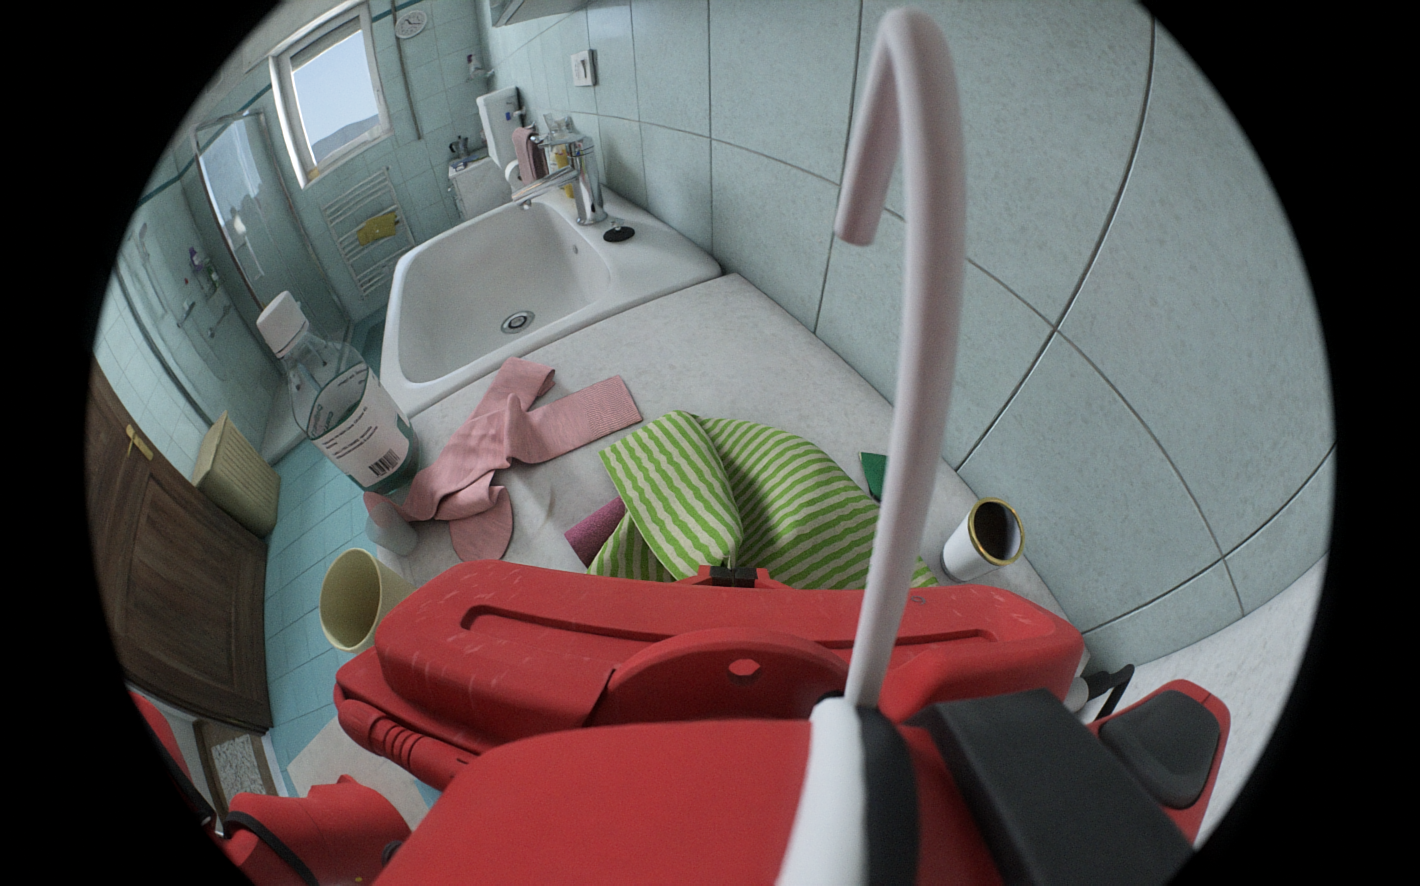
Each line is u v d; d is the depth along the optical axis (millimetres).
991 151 149
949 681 58
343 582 186
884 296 301
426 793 134
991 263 198
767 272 425
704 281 468
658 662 68
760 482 284
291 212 1102
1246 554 62
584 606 106
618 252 511
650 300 447
